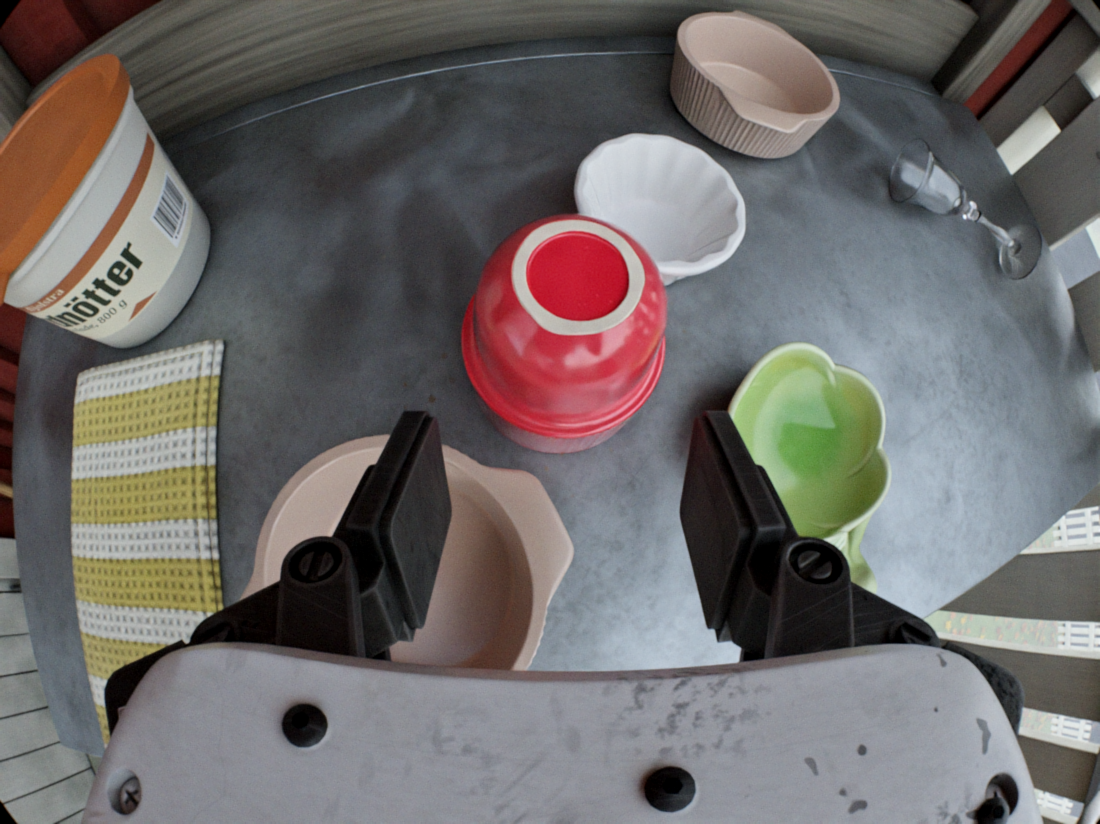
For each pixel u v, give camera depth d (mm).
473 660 190
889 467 198
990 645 462
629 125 268
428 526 100
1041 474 239
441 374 226
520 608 179
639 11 270
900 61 309
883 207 273
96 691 167
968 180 296
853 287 254
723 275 248
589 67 280
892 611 64
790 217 262
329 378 222
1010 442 242
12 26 83
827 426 223
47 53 129
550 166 257
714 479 92
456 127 260
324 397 220
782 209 262
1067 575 336
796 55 249
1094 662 265
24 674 551
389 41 256
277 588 71
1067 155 252
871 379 242
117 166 134
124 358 216
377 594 74
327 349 225
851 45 298
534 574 163
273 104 262
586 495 218
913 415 239
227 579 197
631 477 221
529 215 248
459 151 256
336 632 59
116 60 116
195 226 213
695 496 106
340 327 228
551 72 276
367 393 222
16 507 187
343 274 235
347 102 263
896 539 222
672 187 237
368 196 246
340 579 68
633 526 217
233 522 204
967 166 301
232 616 65
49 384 208
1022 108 295
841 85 303
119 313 181
